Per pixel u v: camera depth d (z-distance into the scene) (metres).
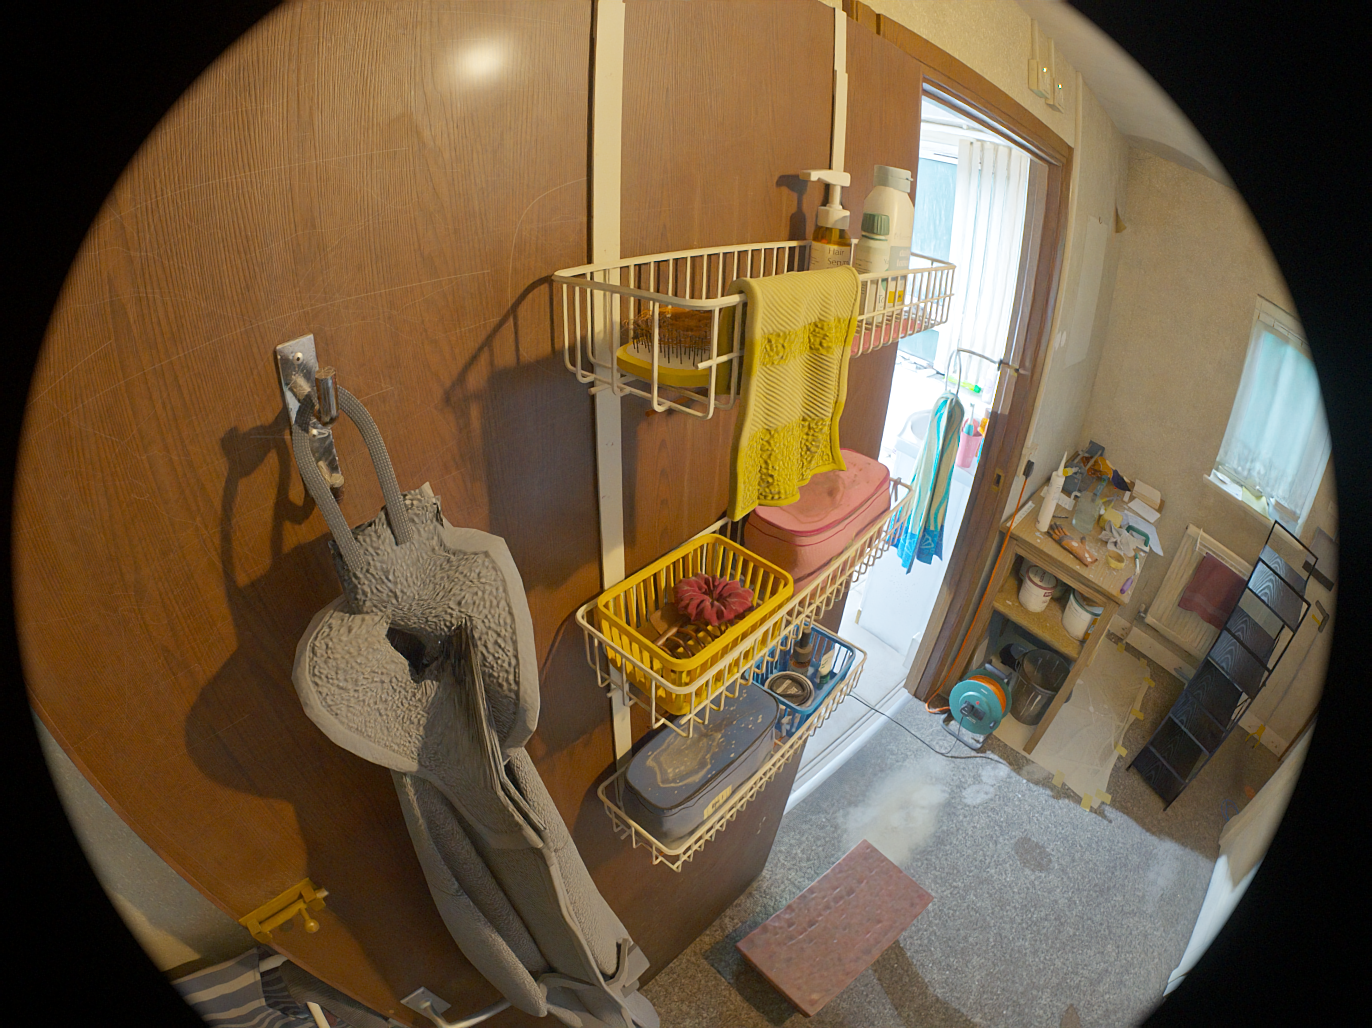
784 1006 1.321
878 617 2.537
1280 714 1.677
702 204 0.404
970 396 2.911
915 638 2.345
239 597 0.264
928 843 1.751
